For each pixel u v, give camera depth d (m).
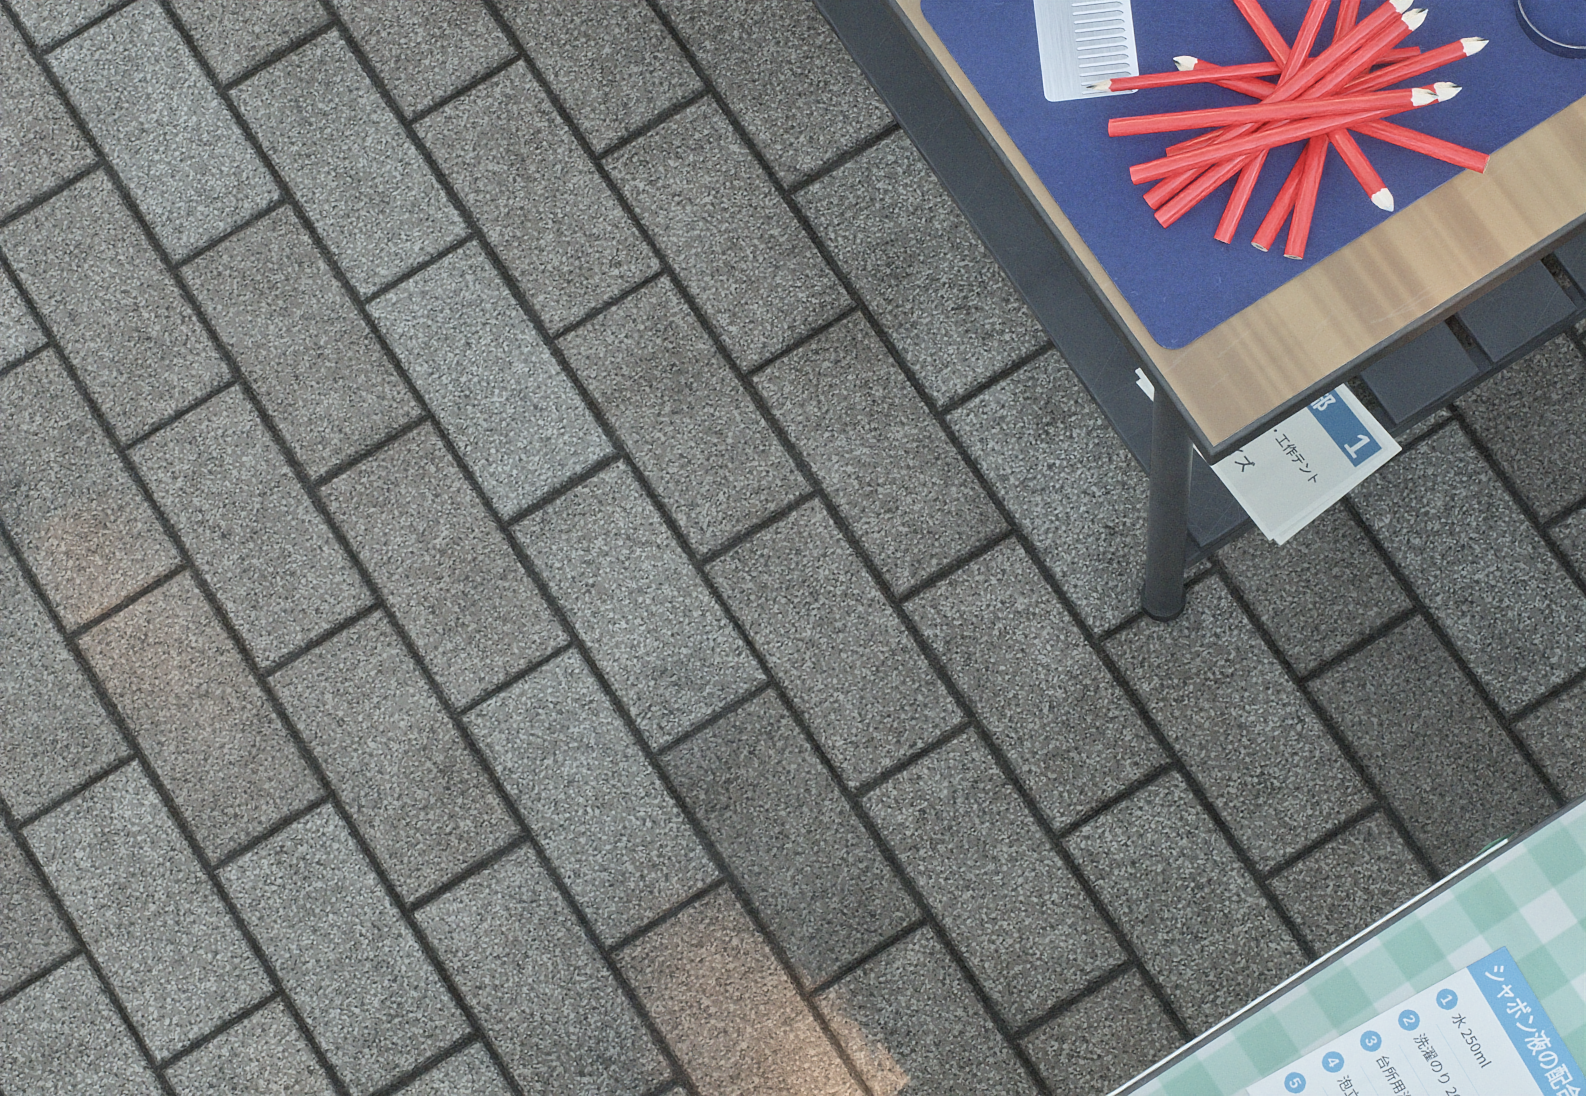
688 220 2.915
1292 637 2.795
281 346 2.914
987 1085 2.726
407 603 2.853
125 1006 2.789
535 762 2.813
